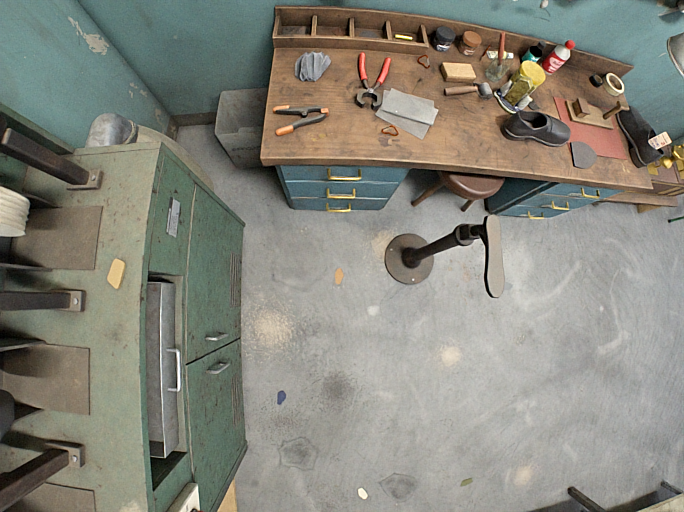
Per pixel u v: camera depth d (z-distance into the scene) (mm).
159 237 535
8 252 444
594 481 1193
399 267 1302
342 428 1174
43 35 535
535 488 1170
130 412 421
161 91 1076
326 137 741
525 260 1390
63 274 453
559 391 1277
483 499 1145
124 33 756
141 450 410
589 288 1398
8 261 444
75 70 657
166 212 562
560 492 1172
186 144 1353
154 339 611
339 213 1350
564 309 1361
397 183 971
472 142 779
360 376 1226
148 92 1051
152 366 599
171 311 613
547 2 634
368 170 861
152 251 508
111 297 456
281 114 745
